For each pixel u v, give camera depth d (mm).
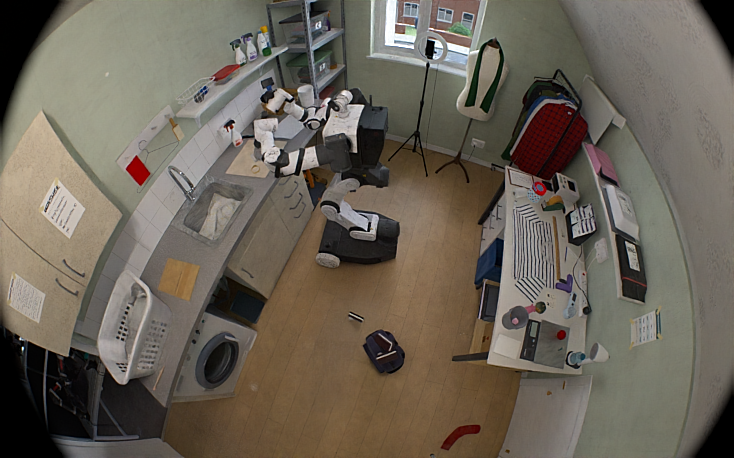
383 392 1572
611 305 940
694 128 247
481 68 1560
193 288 1037
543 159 1731
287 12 1500
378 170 1406
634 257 756
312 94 1782
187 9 701
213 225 1423
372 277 2059
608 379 717
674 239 553
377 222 1940
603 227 1206
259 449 1222
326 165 2619
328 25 1758
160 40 670
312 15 1469
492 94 1672
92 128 509
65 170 325
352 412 1479
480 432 1363
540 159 1744
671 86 294
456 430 1382
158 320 809
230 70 1134
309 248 2178
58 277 321
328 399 1524
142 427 1000
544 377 1302
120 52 472
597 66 1097
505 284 1257
